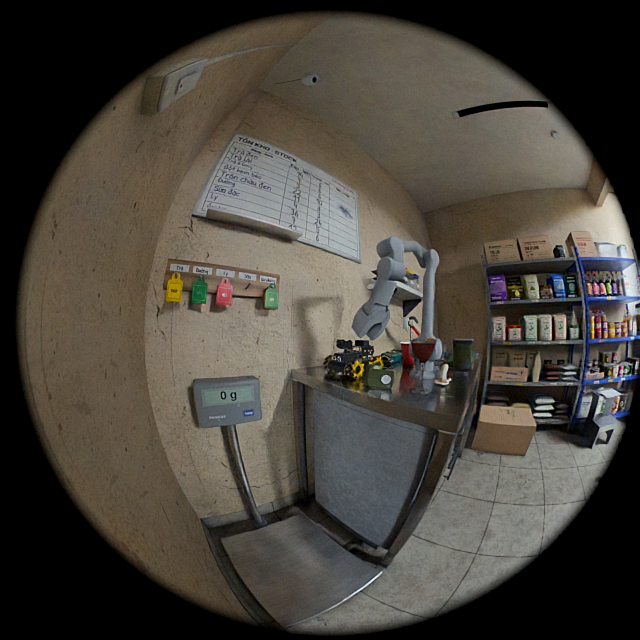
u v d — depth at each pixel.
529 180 0.726
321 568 0.219
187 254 0.468
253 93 0.459
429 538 0.319
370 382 0.476
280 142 0.672
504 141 0.497
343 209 0.966
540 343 0.855
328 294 0.885
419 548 0.276
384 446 0.422
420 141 0.996
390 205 1.428
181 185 0.402
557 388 0.770
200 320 0.509
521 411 0.831
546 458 0.352
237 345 0.595
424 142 0.993
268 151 0.622
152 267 0.385
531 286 0.945
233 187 0.542
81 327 0.076
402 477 0.358
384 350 1.208
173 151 0.196
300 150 0.765
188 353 0.476
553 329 0.776
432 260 0.579
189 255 0.473
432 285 0.586
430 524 0.409
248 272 0.609
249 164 0.570
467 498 0.487
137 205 0.170
